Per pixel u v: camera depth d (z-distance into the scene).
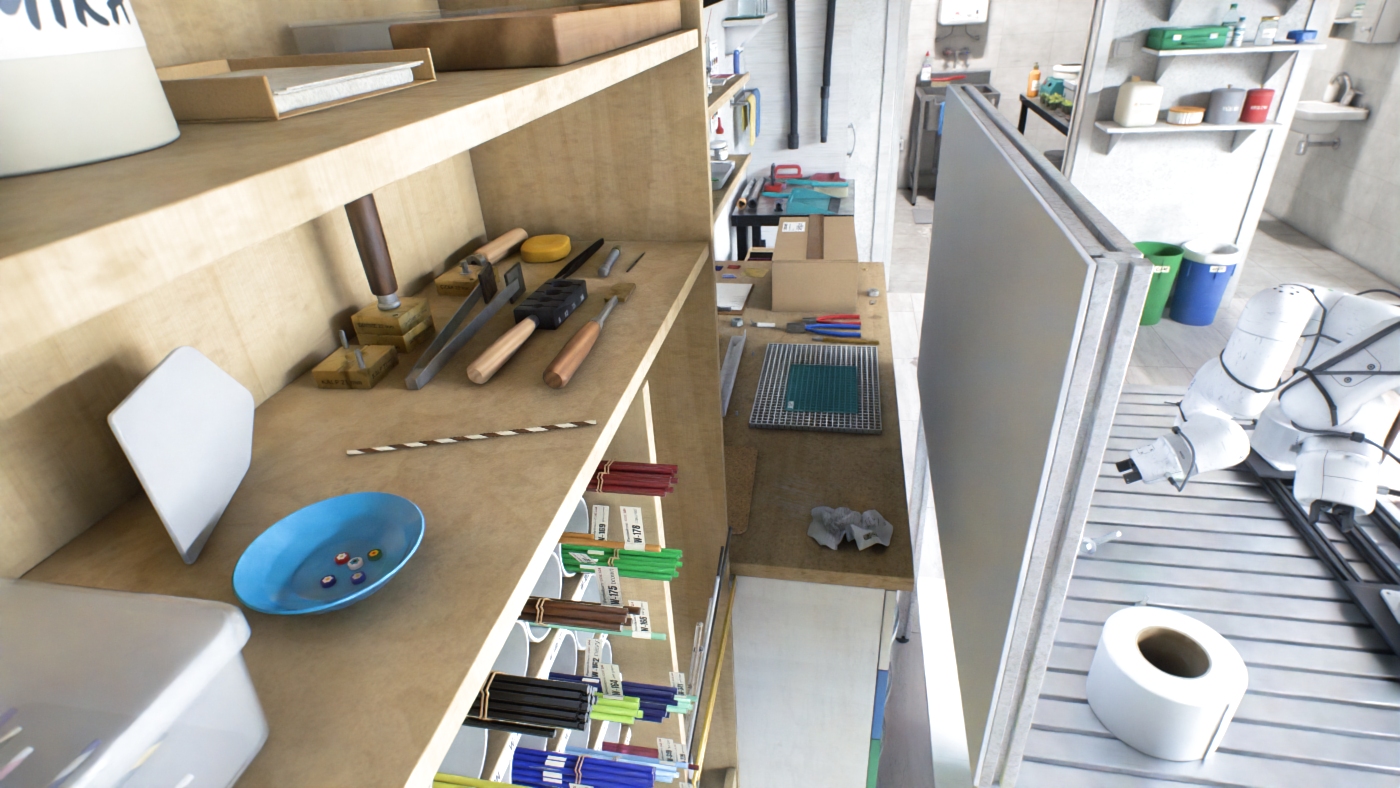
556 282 0.757
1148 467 1.185
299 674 0.352
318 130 0.280
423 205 0.819
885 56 3.719
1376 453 0.836
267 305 0.602
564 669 0.686
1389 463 2.754
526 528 0.438
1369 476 0.836
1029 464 0.679
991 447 0.852
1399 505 2.546
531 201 0.930
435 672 0.348
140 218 0.175
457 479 0.488
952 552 1.096
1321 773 0.855
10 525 0.421
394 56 0.428
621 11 0.580
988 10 5.851
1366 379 0.812
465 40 0.470
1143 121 3.474
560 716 0.408
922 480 1.859
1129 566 1.164
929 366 1.499
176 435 0.430
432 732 0.319
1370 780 0.845
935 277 1.470
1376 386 0.809
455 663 0.352
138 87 0.255
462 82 0.414
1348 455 0.844
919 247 5.221
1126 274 0.546
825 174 3.475
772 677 1.326
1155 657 0.949
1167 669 0.948
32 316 0.153
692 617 1.260
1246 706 0.937
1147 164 3.752
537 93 0.394
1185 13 3.405
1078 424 0.607
